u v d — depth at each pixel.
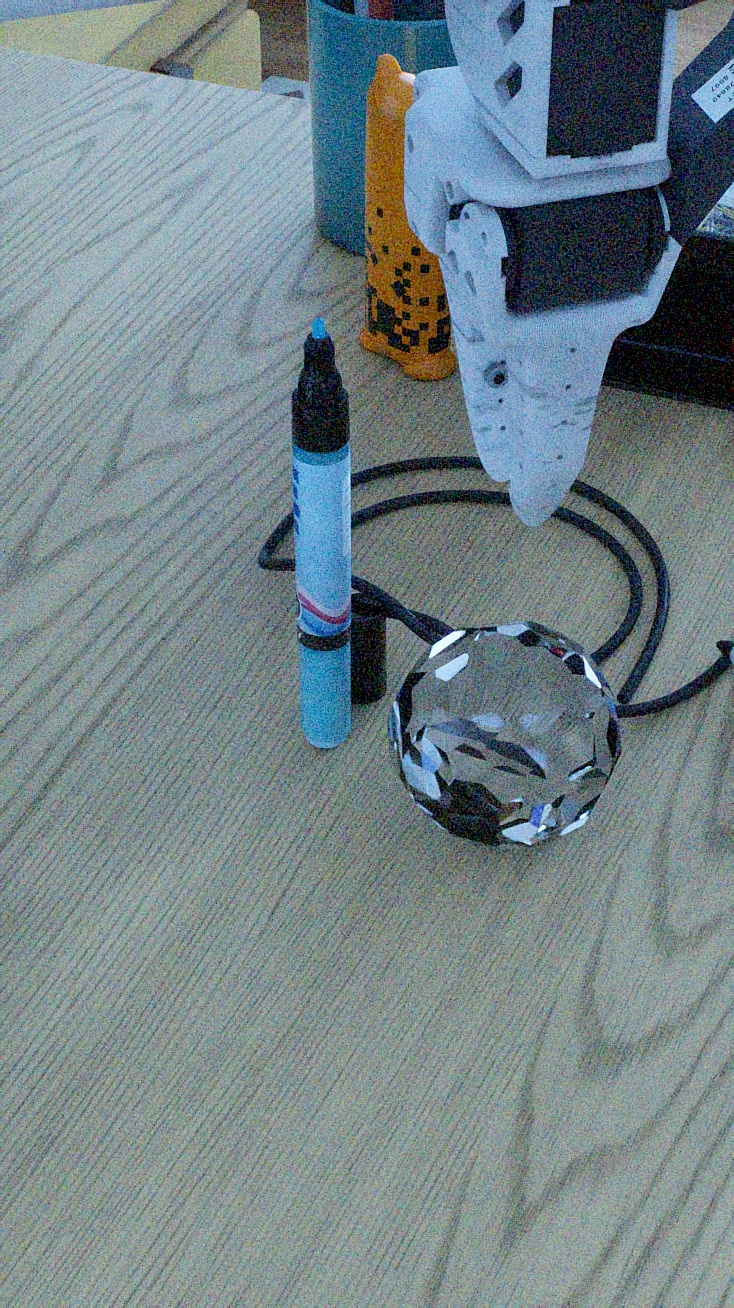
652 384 0.765
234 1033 0.525
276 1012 0.531
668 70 0.422
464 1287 0.466
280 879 0.568
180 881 0.568
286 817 0.588
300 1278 0.468
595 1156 0.495
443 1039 0.524
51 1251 0.474
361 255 0.850
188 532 0.697
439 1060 0.518
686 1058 0.519
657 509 0.707
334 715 0.601
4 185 0.902
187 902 0.562
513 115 0.429
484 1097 0.509
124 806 0.591
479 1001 0.534
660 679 0.636
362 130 0.811
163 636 0.653
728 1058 0.518
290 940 0.551
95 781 0.600
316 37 0.806
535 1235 0.477
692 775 0.601
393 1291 0.466
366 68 0.795
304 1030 0.526
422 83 0.477
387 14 0.783
